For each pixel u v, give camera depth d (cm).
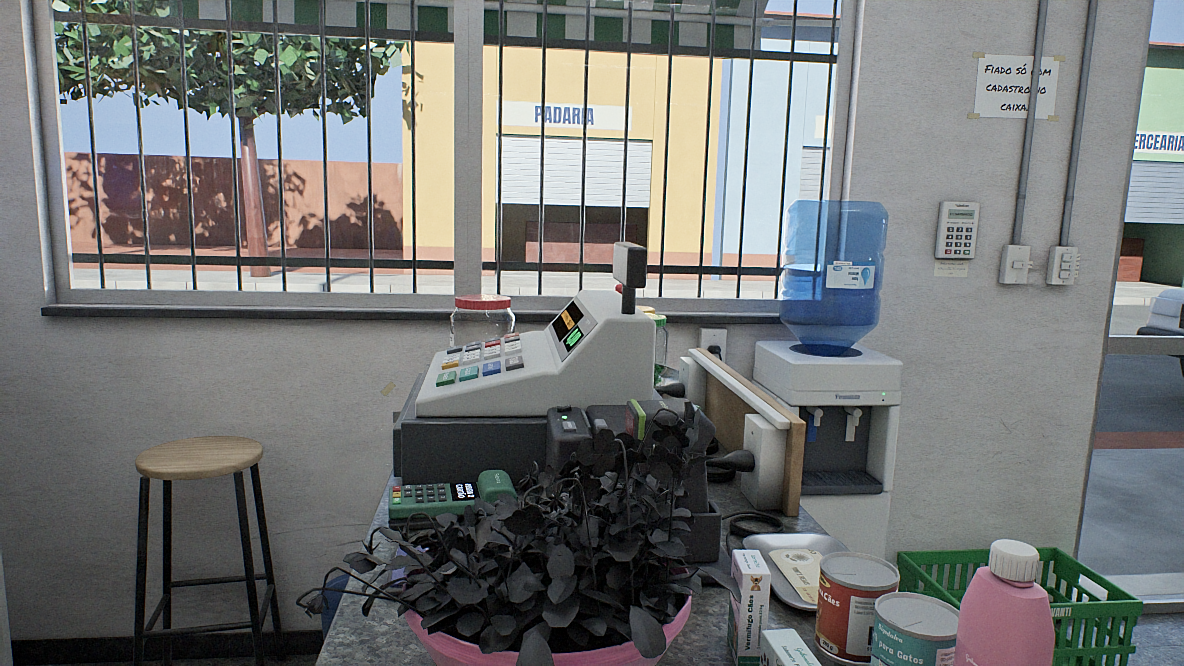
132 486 224.2
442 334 227.9
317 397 226.5
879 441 215.7
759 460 110.0
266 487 229.0
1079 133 239.4
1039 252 246.6
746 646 72.6
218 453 204.4
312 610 56.6
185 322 218.5
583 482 62.3
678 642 77.1
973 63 233.8
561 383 116.0
